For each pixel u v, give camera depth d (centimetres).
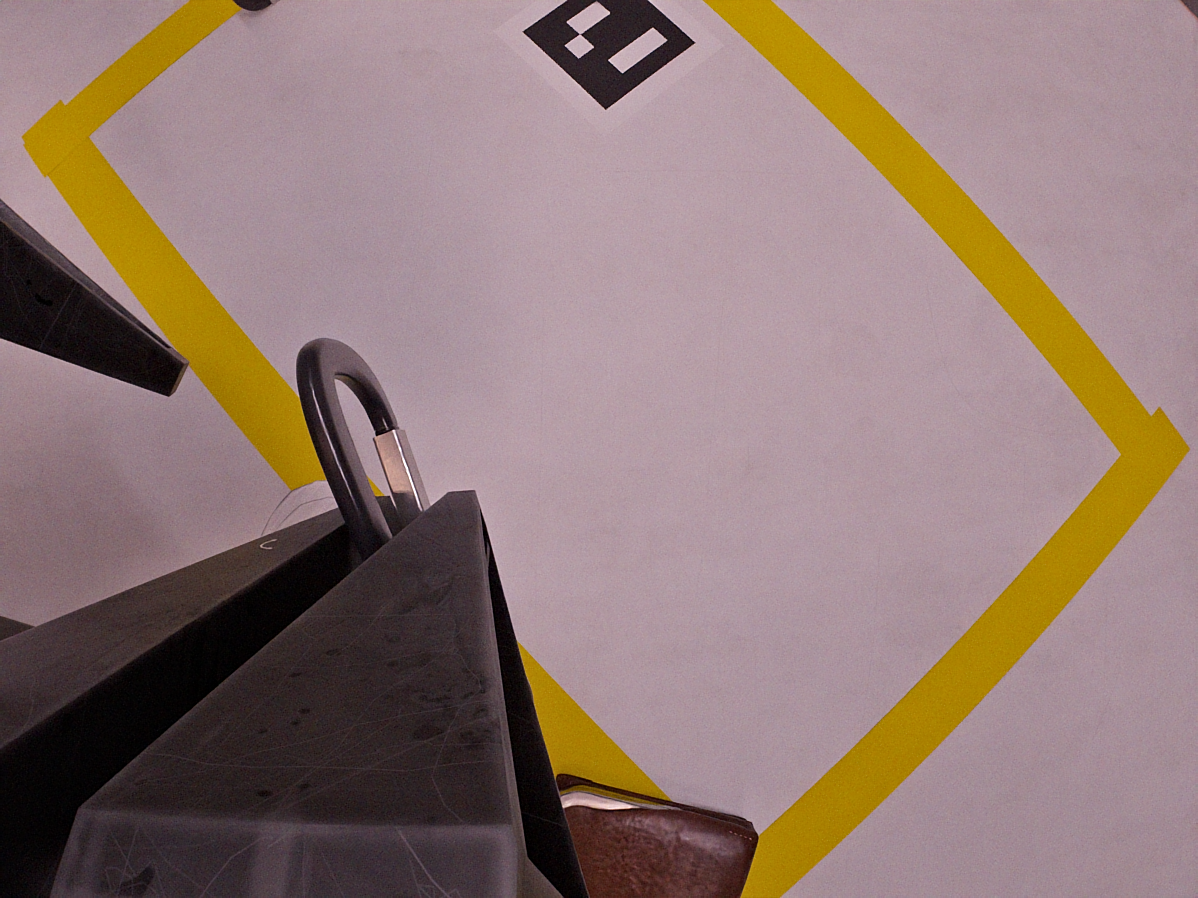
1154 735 28.9
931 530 29.5
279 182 29.9
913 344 30.3
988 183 31.4
